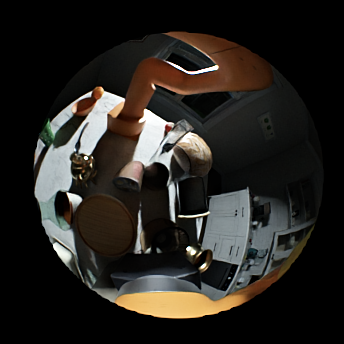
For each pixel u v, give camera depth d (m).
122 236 0.094
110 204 0.101
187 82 0.125
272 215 0.873
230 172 2.303
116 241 0.085
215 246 1.078
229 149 1.662
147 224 0.211
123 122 0.208
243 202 1.134
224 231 1.141
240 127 1.153
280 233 0.449
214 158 2.034
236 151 1.637
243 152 1.585
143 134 0.319
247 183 1.705
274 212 0.861
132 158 0.268
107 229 0.085
